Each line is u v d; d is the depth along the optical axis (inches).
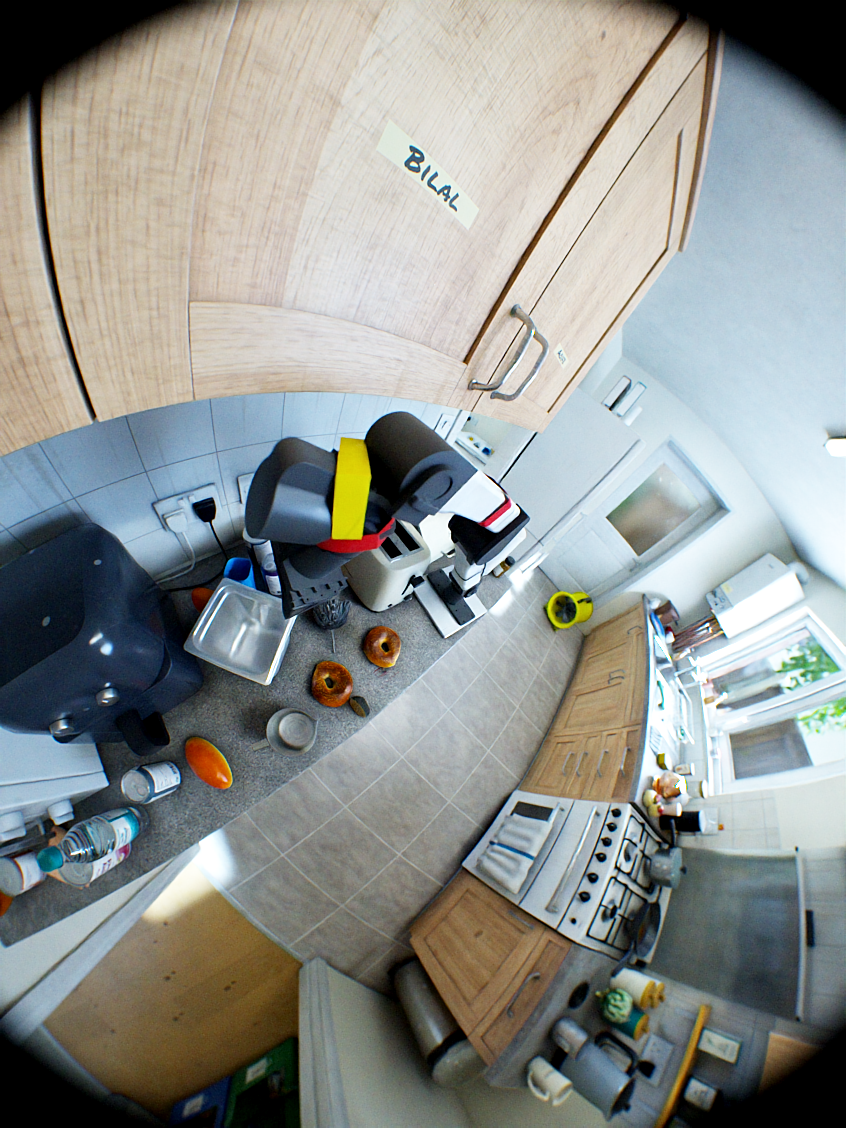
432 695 56.53
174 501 13.00
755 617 31.66
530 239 3.88
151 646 8.23
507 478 66.18
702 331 13.21
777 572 25.88
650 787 22.52
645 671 43.83
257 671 16.59
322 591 9.77
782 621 23.94
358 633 22.86
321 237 2.31
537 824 27.75
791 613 21.74
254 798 10.81
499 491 10.63
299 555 8.33
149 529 12.68
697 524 53.91
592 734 43.59
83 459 5.54
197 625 11.88
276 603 15.61
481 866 24.99
